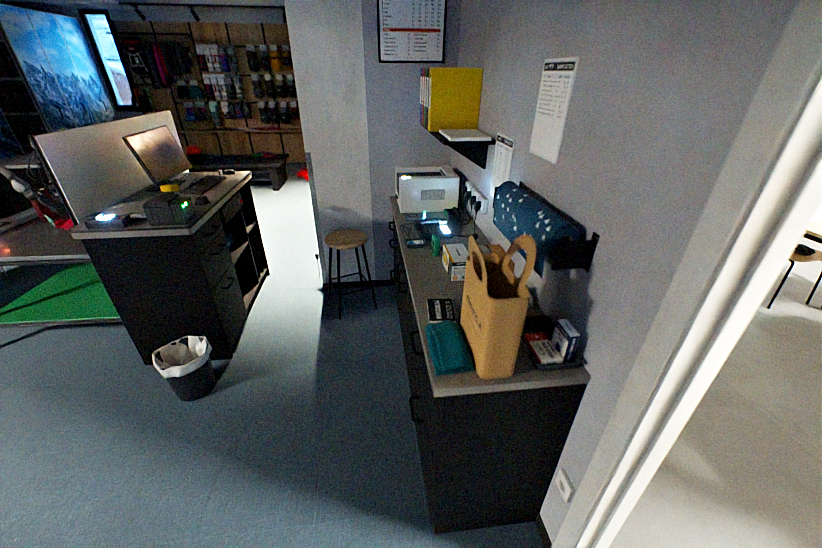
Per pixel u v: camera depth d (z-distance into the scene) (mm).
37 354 2457
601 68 976
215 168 5494
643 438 938
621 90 905
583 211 1094
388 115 2537
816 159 570
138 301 2120
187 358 2197
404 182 2239
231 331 2418
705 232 687
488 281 1220
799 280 3385
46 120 5276
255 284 3106
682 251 754
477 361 1097
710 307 719
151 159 2314
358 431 1944
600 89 985
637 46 845
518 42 1476
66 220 2647
